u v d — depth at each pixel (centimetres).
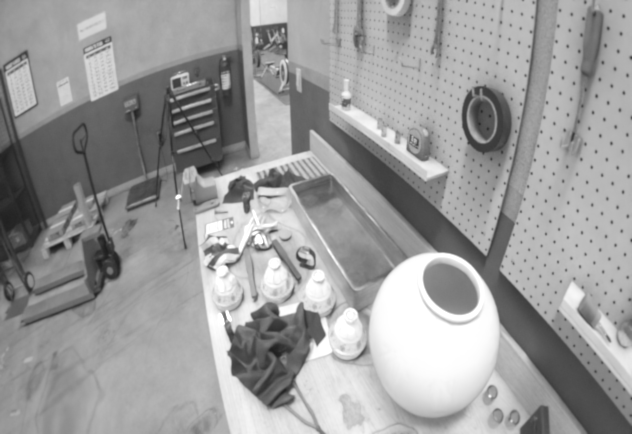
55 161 244.9
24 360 121.7
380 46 81.1
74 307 175.1
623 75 20.5
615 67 21.6
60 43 193.5
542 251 44.0
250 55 311.0
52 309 159.7
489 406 53.6
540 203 43.1
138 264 222.7
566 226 37.6
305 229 104.4
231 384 61.8
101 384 133.0
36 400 104.5
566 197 36.8
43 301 161.8
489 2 42.1
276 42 1357.2
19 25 144.8
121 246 240.3
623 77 20.6
